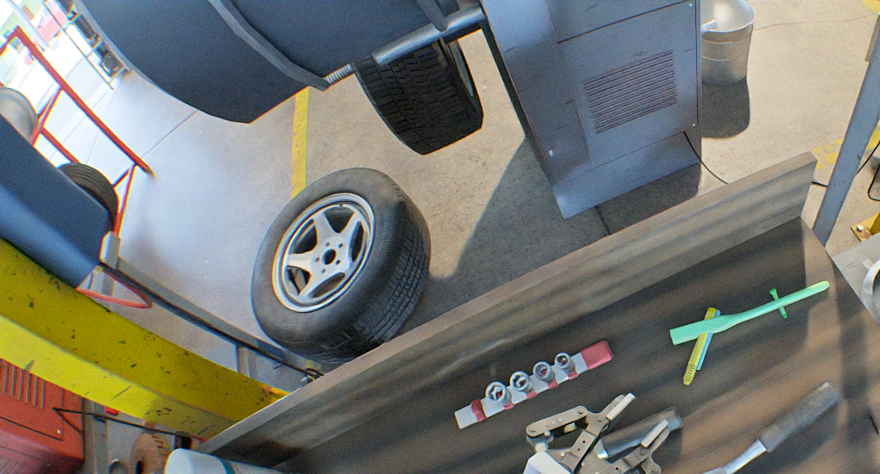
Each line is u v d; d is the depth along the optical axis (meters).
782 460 0.519
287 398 0.414
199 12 0.334
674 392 0.551
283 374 1.402
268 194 1.751
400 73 0.857
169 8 0.296
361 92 2.006
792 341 0.578
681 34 1.232
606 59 1.186
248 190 1.767
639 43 1.193
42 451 0.320
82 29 1.868
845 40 2.113
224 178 1.809
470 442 0.520
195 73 0.397
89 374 0.299
